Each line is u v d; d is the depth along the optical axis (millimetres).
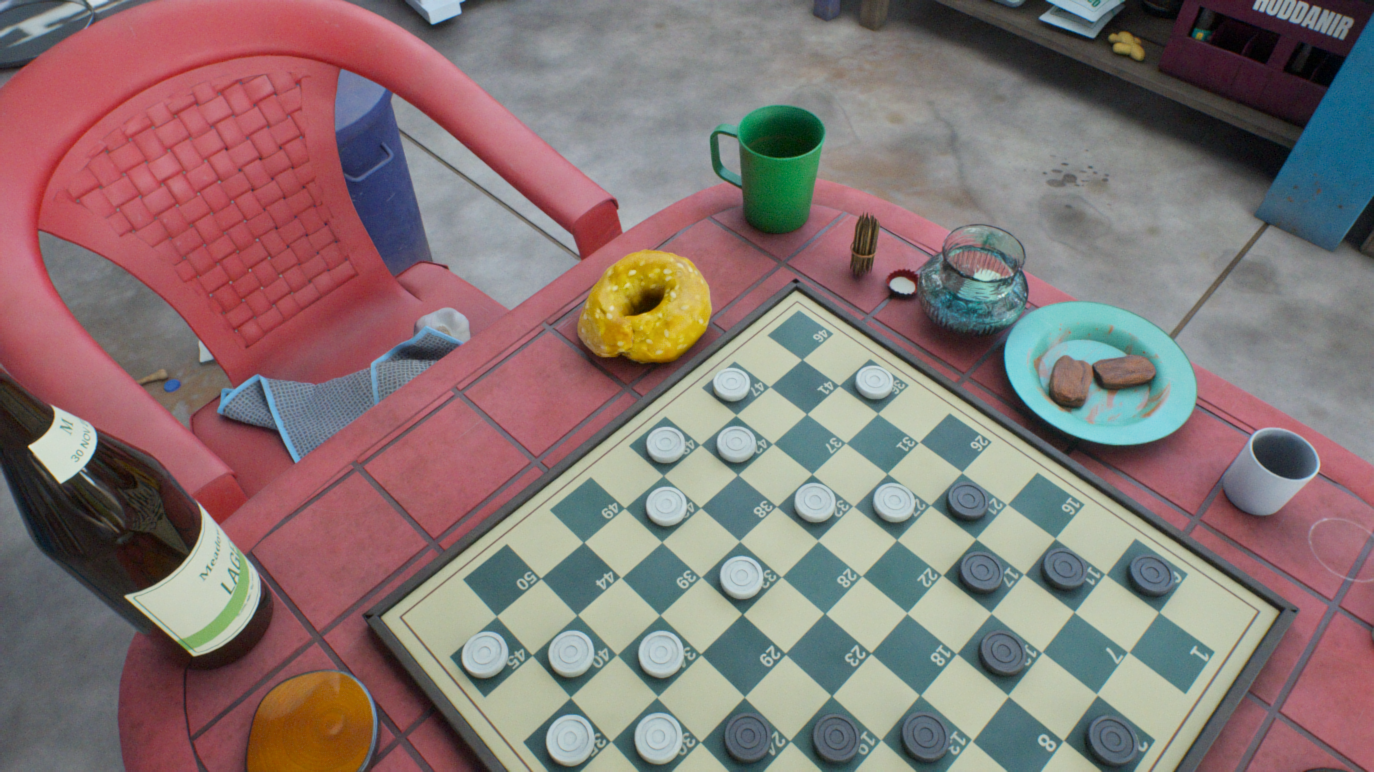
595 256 875
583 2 2500
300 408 1134
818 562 658
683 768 574
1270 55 1889
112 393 838
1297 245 1857
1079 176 2004
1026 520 675
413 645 628
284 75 1073
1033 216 1930
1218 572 645
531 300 842
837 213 902
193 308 1077
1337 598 645
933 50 2314
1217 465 713
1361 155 1699
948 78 2239
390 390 1105
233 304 1112
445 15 2409
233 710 616
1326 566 659
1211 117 2118
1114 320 786
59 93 941
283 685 614
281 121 1089
